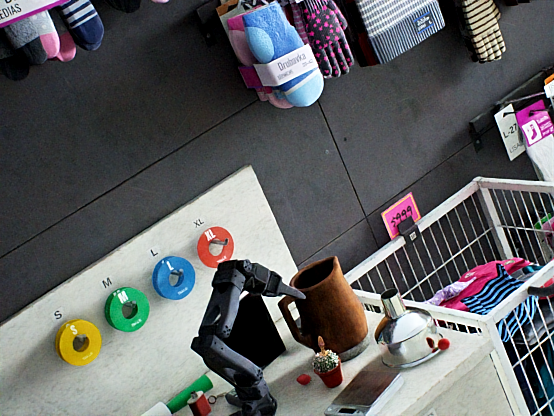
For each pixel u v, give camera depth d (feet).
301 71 8.089
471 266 9.888
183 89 8.294
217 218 8.447
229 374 7.189
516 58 10.014
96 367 8.005
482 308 8.483
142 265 8.144
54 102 7.778
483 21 9.448
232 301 7.056
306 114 8.878
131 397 8.164
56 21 7.296
